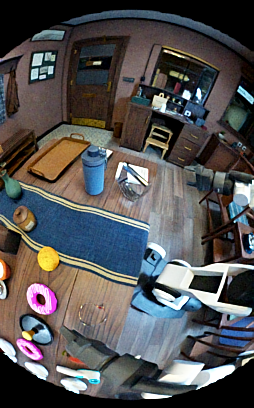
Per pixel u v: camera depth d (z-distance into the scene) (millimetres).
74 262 327
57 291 264
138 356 96
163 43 556
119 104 1750
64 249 341
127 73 1209
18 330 108
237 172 308
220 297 925
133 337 638
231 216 1006
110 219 432
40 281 262
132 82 1352
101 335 213
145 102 1322
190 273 418
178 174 1880
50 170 488
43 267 268
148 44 631
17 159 1266
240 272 274
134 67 1093
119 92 1546
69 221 394
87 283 304
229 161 1682
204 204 1651
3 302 150
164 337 652
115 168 577
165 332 688
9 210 344
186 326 727
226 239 1213
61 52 592
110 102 1722
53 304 218
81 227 394
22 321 139
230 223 935
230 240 1214
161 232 1271
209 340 487
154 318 776
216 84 930
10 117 823
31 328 138
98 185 434
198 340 491
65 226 382
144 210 483
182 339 627
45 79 907
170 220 1375
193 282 394
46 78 909
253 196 327
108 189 502
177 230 1322
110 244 385
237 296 192
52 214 391
